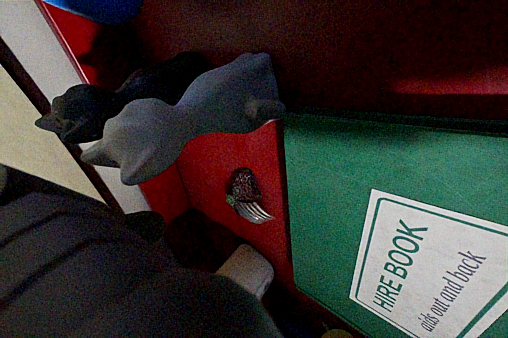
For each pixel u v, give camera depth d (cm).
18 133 18.0
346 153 11.2
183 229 38.4
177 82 16.3
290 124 12.6
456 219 9.5
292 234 18.4
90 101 12.2
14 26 17.6
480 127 8.8
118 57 21.9
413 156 9.2
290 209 16.7
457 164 8.4
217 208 31.0
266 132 17.0
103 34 20.4
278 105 13.1
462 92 8.8
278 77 13.8
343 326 25.0
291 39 12.0
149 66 15.8
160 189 31.5
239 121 12.3
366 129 9.9
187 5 15.5
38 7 17.8
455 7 7.9
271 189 20.4
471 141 7.9
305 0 10.6
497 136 7.4
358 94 11.2
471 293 10.9
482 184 8.3
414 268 12.2
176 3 16.1
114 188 27.6
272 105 12.8
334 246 15.6
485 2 7.5
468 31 8.0
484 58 8.1
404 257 12.2
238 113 12.0
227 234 33.8
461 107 9.1
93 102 12.2
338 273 17.0
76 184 22.2
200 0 14.6
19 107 17.5
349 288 17.1
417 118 9.9
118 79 22.5
